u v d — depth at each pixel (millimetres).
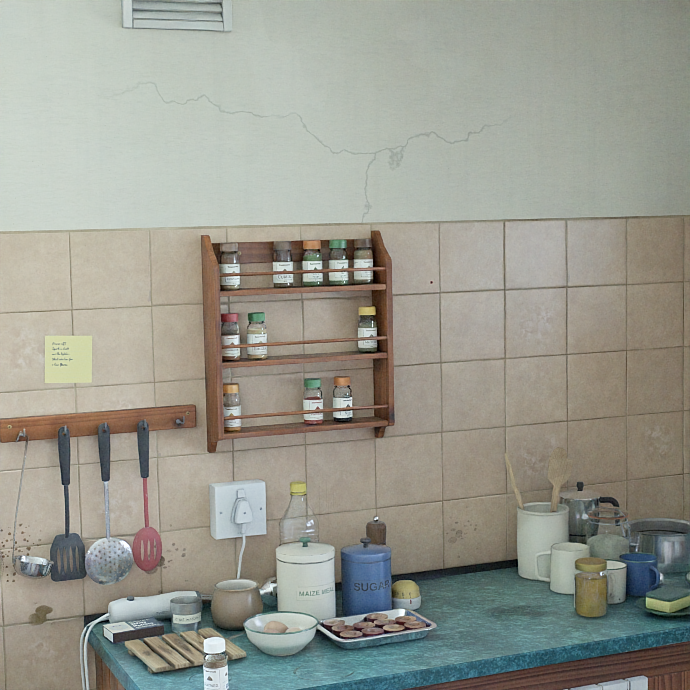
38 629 2952
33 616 2944
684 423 3560
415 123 3202
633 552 3173
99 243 2937
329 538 3199
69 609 2974
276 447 3131
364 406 3119
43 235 2890
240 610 2892
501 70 3278
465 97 3247
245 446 3101
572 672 2803
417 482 3275
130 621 2910
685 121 3492
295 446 3148
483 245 3293
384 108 3169
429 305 3250
